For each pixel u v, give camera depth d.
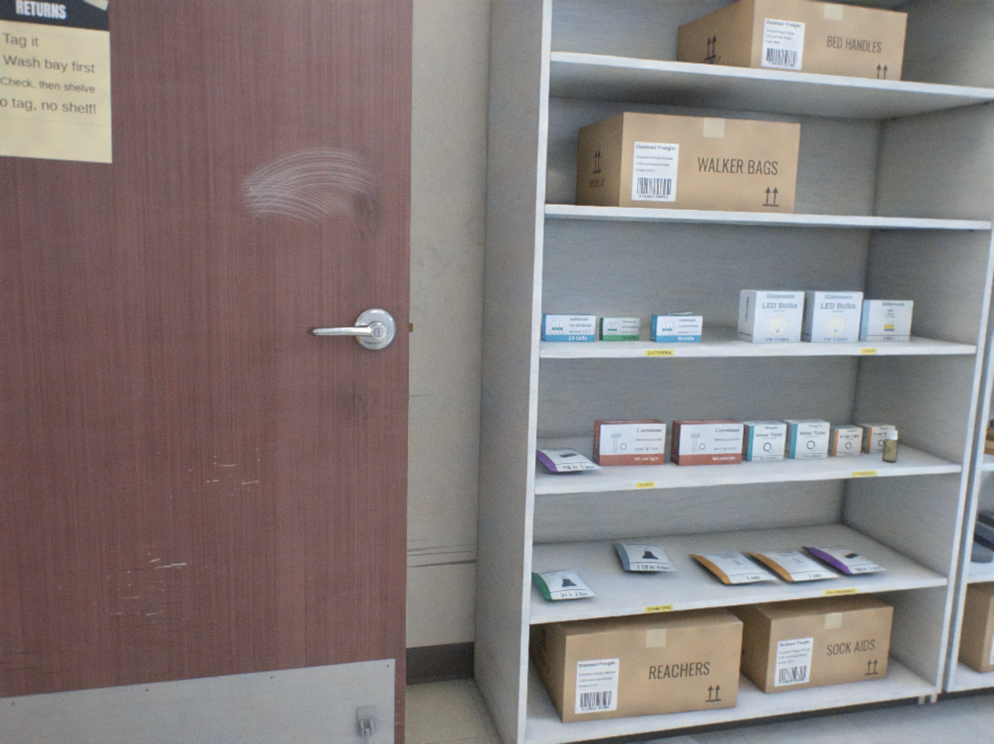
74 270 1.557
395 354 1.735
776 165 1.871
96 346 1.589
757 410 2.382
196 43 1.545
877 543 2.354
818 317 1.990
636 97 2.056
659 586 2.021
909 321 2.080
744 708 2.043
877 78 1.901
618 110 2.134
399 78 1.645
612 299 2.215
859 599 2.208
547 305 2.173
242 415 1.678
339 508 1.759
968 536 2.110
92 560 1.652
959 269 2.072
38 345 1.563
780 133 1.860
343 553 1.778
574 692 1.948
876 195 2.354
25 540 1.614
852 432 2.120
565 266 2.168
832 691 2.132
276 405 1.691
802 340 2.028
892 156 2.290
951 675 2.173
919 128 2.193
